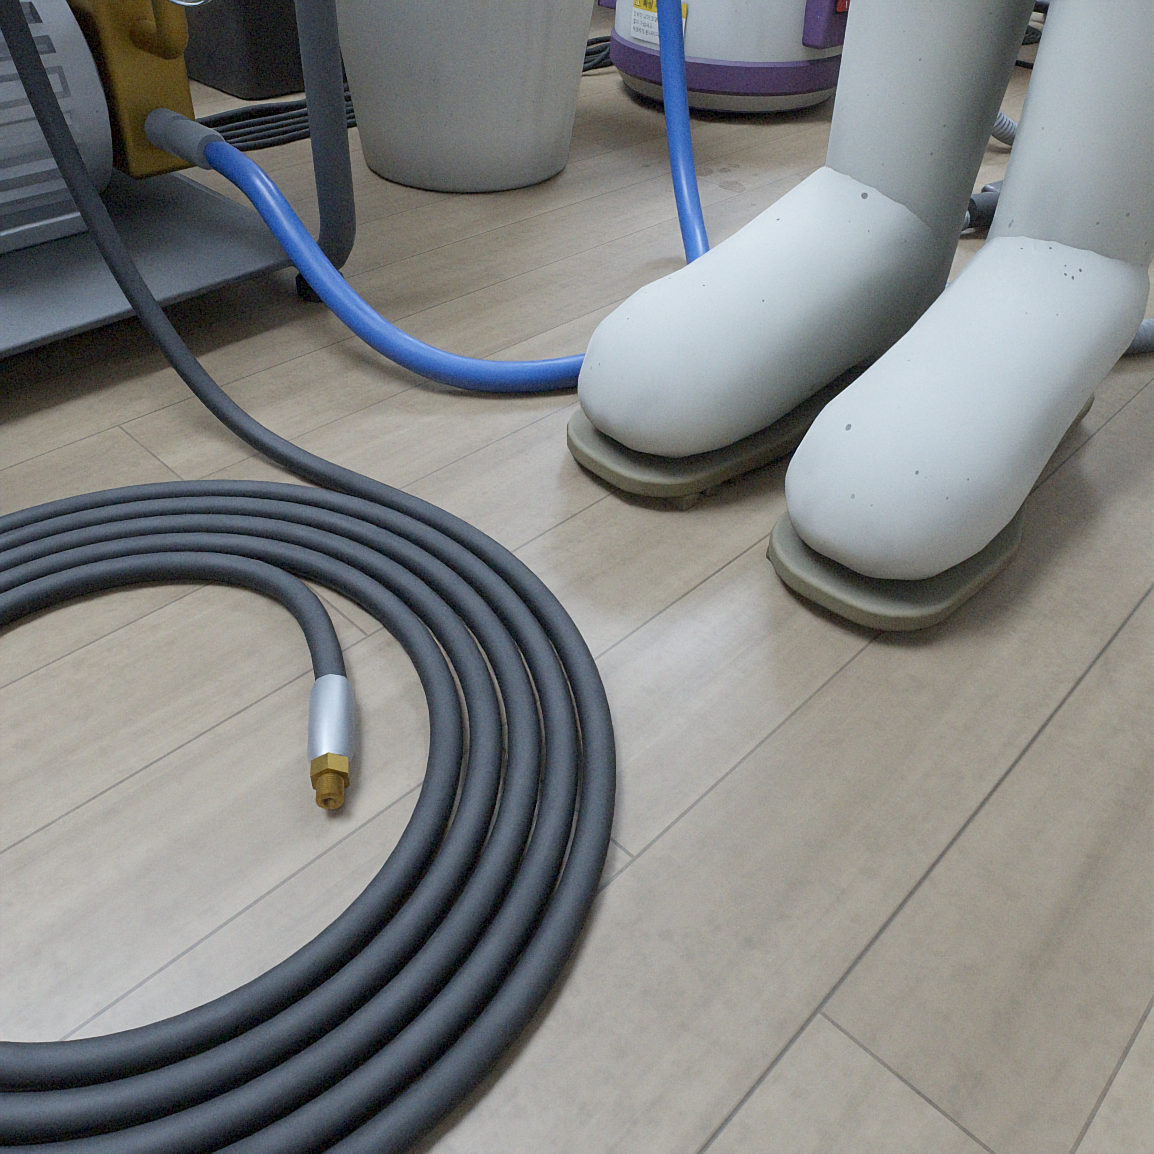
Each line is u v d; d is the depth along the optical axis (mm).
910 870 334
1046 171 437
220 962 299
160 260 595
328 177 577
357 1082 262
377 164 826
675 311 451
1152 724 390
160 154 628
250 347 598
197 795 346
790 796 356
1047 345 422
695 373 445
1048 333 424
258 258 603
